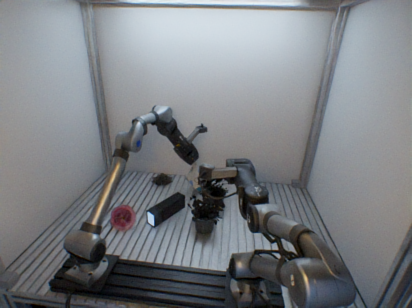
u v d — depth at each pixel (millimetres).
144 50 1167
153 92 1247
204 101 1237
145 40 1148
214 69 1168
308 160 1262
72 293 673
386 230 663
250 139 1292
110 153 1406
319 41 1069
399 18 672
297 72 1131
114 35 1154
